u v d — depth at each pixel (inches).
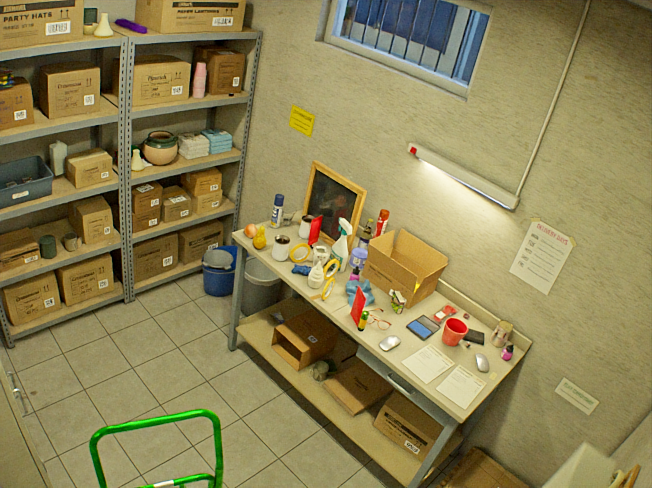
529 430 91.75
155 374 109.30
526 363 88.61
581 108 68.98
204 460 93.76
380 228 98.49
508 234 84.46
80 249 109.18
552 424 87.53
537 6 68.48
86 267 113.83
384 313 89.55
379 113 96.74
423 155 90.12
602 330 76.05
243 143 128.24
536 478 93.19
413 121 91.72
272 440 101.49
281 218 110.22
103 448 89.78
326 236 105.56
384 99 94.87
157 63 103.40
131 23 95.82
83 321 117.26
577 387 81.80
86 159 100.85
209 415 51.14
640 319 70.68
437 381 77.51
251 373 116.19
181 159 121.10
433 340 85.80
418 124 91.14
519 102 75.98
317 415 109.62
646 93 61.10
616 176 68.08
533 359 87.30
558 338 82.52
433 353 82.79
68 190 99.09
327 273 96.40
